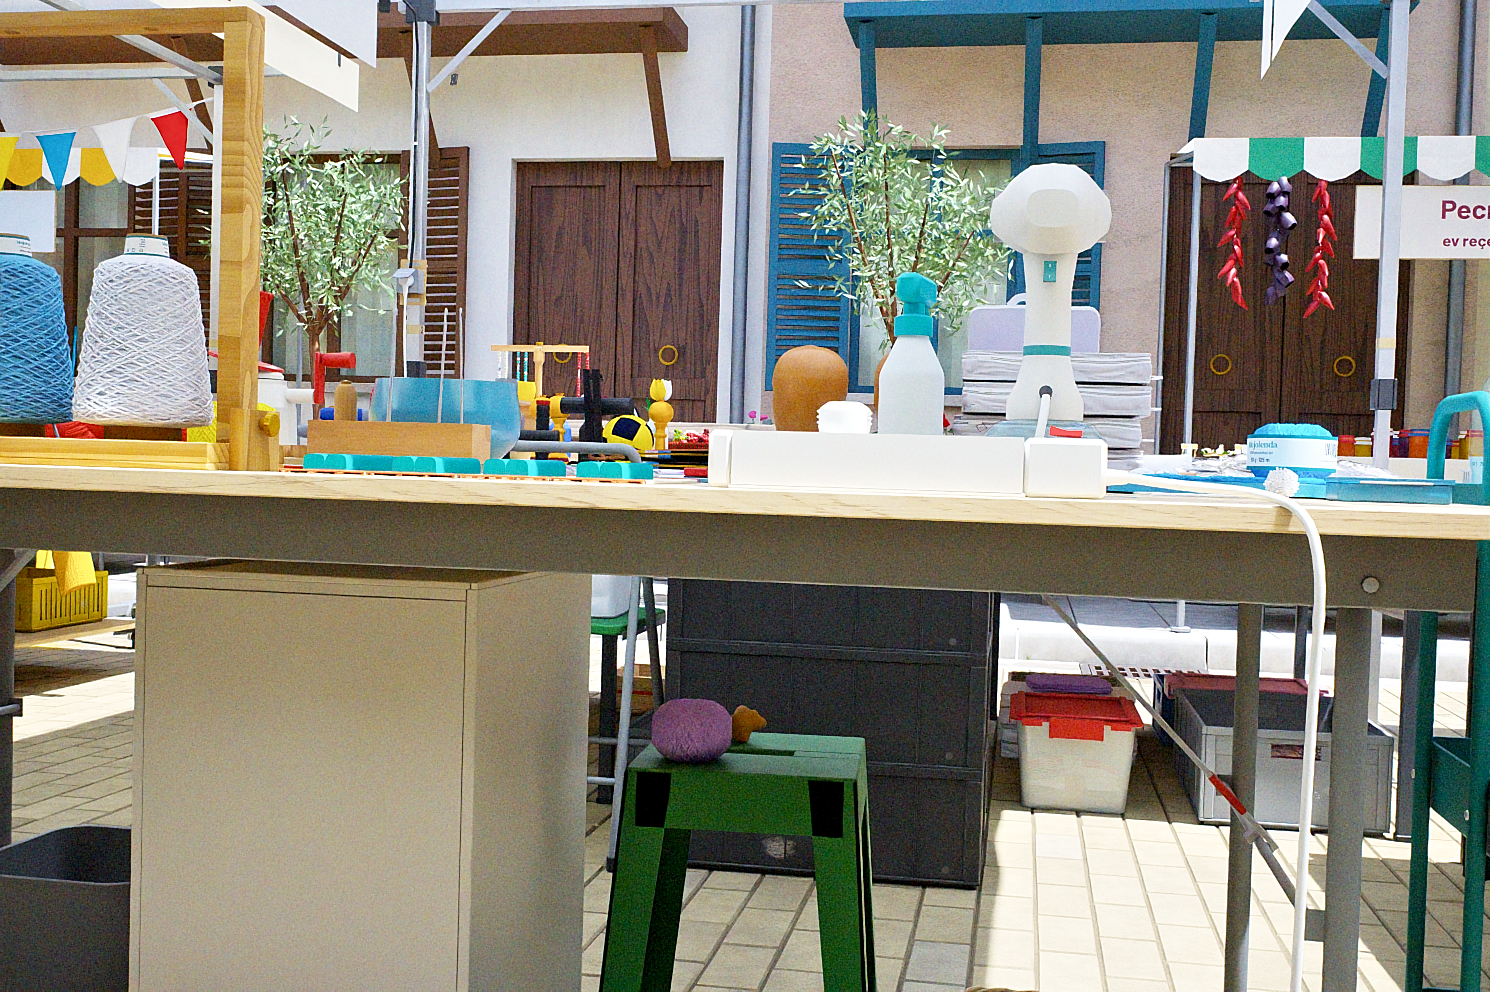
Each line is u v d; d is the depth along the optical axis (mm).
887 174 6397
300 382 8553
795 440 1083
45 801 3231
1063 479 1050
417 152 4317
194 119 5171
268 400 1837
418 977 1419
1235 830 1624
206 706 1451
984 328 3669
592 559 1172
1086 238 1196
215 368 5160
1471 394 1469
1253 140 6198
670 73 8412
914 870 2769
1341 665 1113
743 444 1089
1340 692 1113
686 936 2439
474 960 1423
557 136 8537
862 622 2778
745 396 8378
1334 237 6173
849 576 1136
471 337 8655
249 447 1216
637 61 8444
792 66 8289
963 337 8366
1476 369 7699
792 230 8224
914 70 8171
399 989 1422
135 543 1241
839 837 1534
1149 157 7963
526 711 1549
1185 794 3647
